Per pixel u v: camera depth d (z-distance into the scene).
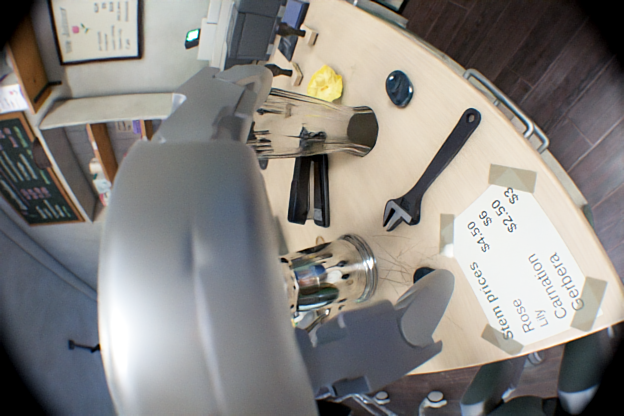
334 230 0.376
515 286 0.139
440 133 0.198
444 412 1.009
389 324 0.068
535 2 0.514
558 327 0.102
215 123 0.062
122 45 0.748
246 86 0.092
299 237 0.497
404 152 0.241
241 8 0.446
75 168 1.031
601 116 0.426
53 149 0.777
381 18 0.754
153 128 1.167
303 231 0.477
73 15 0.525
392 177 0.260
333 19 0.322
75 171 1.032
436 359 0.204
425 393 1.167
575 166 0.541
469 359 0.169
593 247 0.087
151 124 1.117
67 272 1.875
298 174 0.367
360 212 0.316
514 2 0.590
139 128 0.965
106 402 1.777
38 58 0.547
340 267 0.277
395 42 0.226
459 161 0.184
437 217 0.210
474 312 0.171
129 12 0.651
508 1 0.611
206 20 0.611
